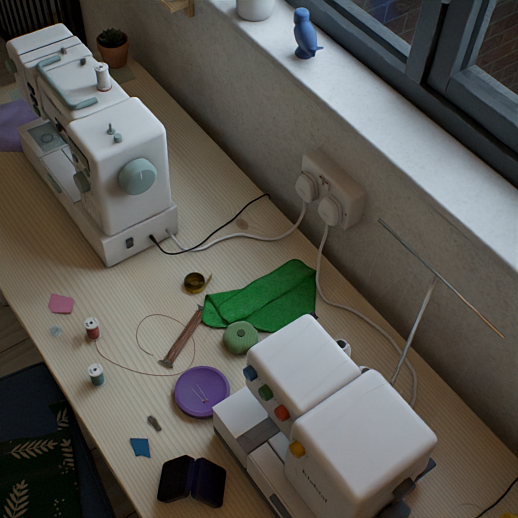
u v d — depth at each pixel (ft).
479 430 4.111
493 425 4.301
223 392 4.124
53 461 4.716
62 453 4.748
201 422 4.049
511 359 3.858
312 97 4.176
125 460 3.891
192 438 3.988
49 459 4.719
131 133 4.023
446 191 3.710
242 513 3.750
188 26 5.199
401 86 4.147
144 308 4.497
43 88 4.267
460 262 3.836
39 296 4.510
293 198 5.082
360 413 3.119
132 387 4.159
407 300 4.453
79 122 4.056
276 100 4.649
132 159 4.081
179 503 3.764
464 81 3.816
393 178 3.986
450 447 4.038
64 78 4.283
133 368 4.235
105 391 4.135
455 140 3.953
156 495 3.783
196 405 4.073
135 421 4.032
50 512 4.540
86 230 4.647
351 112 4.050
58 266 4.660
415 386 4.239
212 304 4.530
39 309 4.451
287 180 5.032
